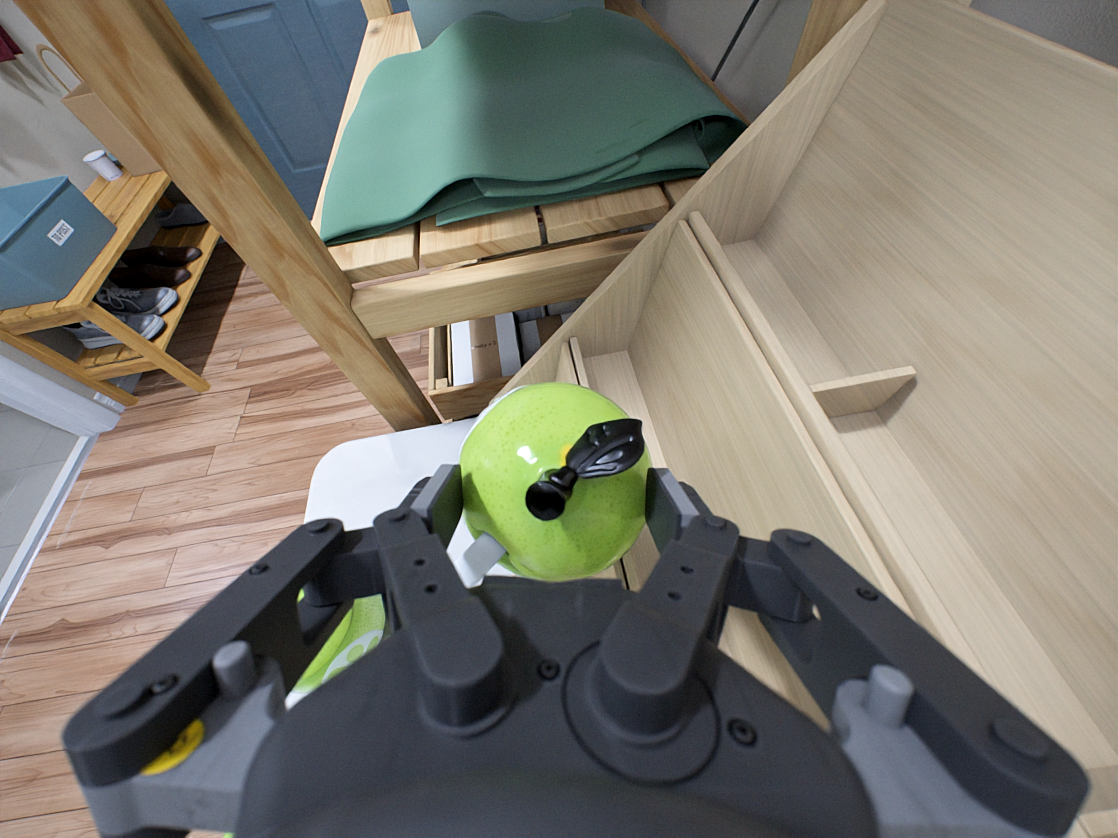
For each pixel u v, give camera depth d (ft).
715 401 0.685
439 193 1.194
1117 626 0.379
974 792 0.176
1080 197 0.383
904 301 0.546
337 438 4.440
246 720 0.210
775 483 0.557
